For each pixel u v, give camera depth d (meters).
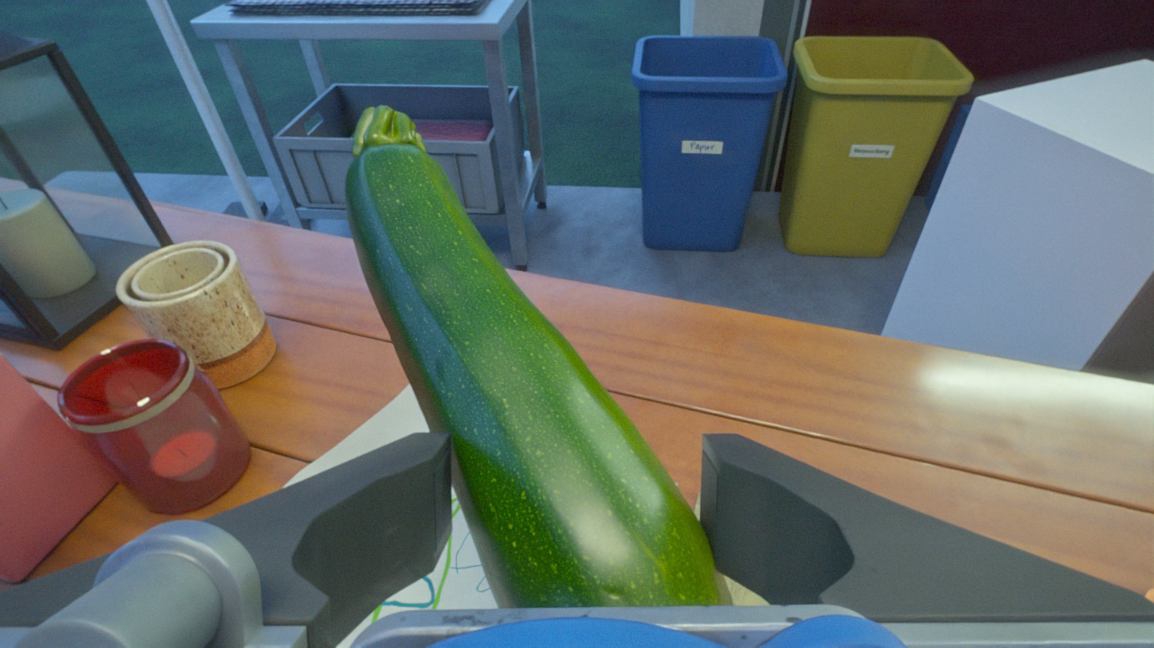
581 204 2.167
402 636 0.051
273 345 0.505
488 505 0.137
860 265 1.860
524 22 1.737
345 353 0.507
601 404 0.149
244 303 0.461
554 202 2.182
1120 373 1.084
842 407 0.450
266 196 2.267
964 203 1.058
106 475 0.406
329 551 0.103
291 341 0.519
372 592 0.116
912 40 1.726
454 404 0.150
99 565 0.083
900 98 1.532
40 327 0.499
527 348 0.153
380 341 0.517
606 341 0.509
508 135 1.573
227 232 0.650
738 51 1.792
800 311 1.709
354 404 0.465
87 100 0.504
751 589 0.125
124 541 0.384
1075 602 0.076
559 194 2.224
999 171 0.983
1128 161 0.817
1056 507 0.386
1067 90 0.998
